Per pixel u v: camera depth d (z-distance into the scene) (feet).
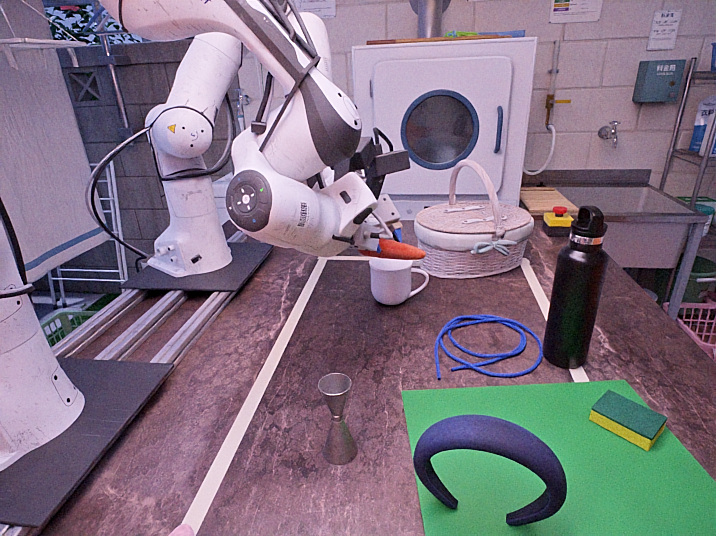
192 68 3.064
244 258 3.761
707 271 7.108
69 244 6.373
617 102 6.680
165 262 3.659
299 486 1.800
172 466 1.917
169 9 1.504
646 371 2.370
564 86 6.694
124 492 1.804
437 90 5.065
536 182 7.312
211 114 3.129
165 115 2.952
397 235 2.668
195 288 3.264
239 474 1.866
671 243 5.844
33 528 1.626
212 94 3.135
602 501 1.665
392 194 5.690
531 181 7.317
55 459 1.826
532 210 5.926
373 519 1.654
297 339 2.798
